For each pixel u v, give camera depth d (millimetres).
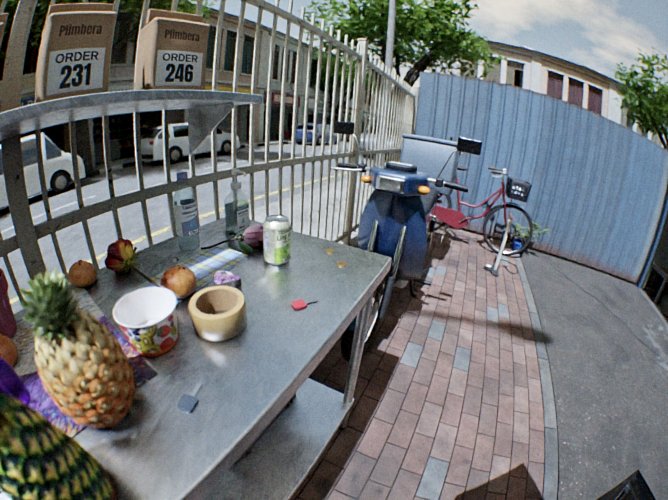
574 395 1148
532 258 3074
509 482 776
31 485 58
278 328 468
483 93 2955
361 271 674
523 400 1201
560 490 641
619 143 2137
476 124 3175
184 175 629
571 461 761
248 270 639
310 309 525
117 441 221
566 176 2781
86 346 206
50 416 200
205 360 380
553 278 2591
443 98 3244
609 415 921
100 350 222
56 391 170
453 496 775
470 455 949
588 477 631
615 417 887
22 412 94
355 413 1201
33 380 233
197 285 559
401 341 1689
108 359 229
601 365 1321
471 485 807
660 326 1576
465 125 3254
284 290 576
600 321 1812
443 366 1491
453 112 3261
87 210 557
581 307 2043
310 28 1126
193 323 422
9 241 348
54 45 211
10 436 66
